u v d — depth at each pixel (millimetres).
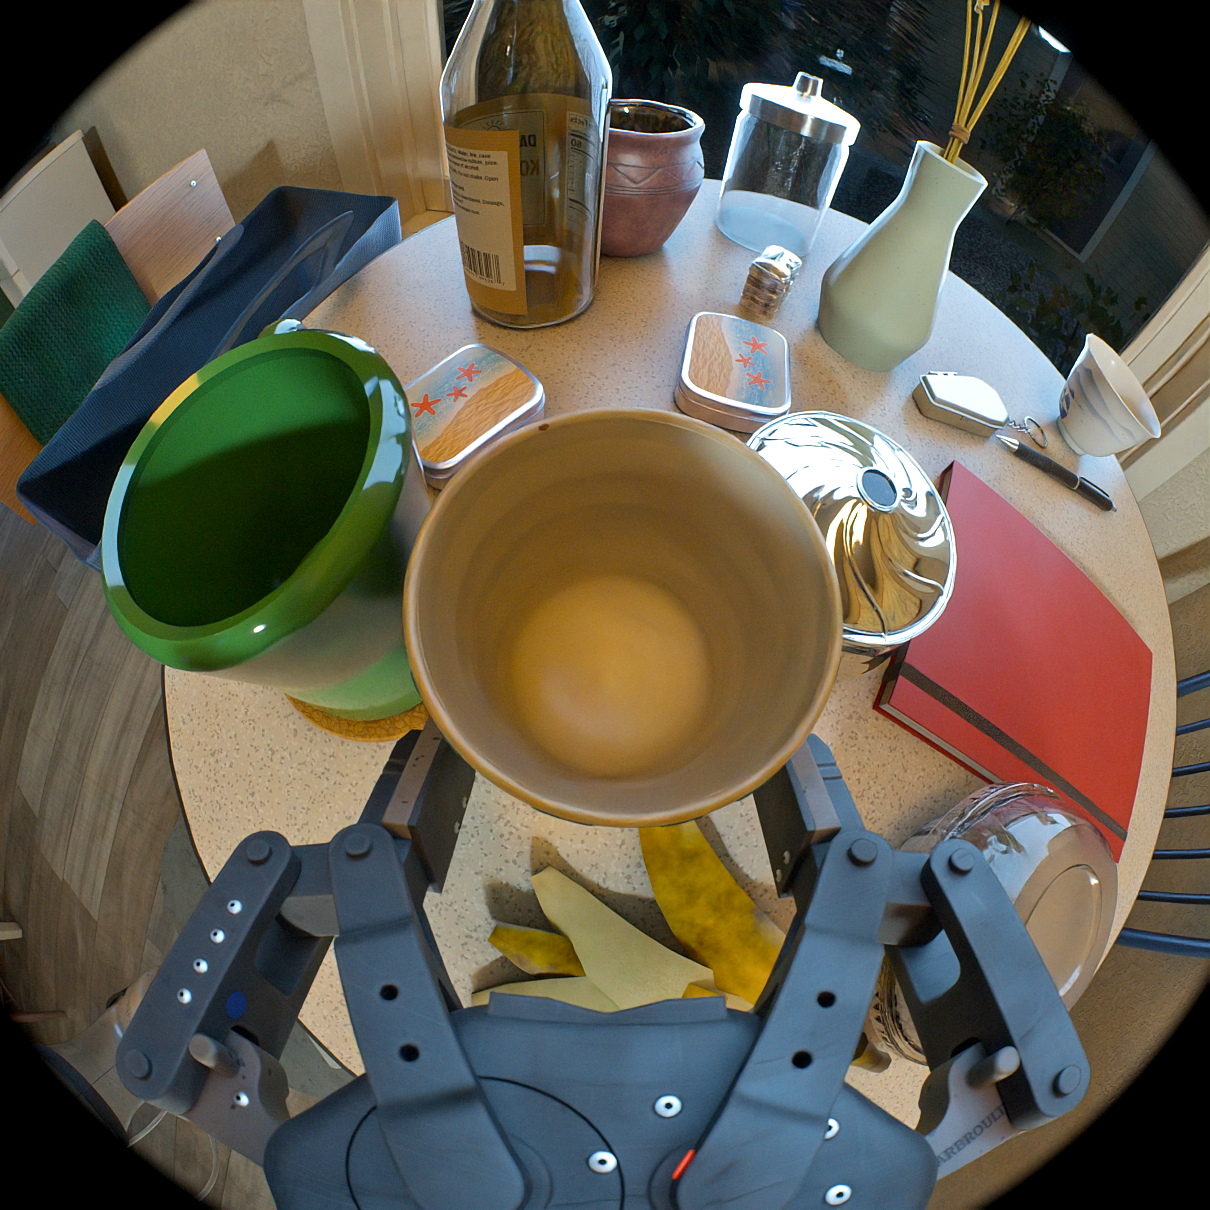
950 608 187
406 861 78
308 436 131
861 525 146
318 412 123
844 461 154
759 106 184
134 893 683
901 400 242
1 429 203
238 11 180
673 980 139
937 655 179
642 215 225
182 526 109
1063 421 245
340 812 161
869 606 147
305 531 168
